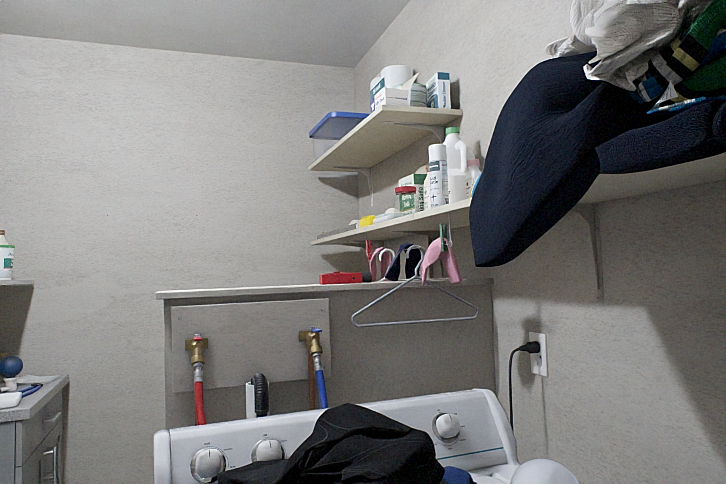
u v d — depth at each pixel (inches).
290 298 60.51
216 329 57.13
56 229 99.46
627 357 48.16
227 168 109.75
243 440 38.81
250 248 110.34
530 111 35.21
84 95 102.17
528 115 35.22
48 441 86.67
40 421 81.83
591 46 38.02
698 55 29.10
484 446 43.98
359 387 62.50
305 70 116.09
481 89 70.12
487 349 68.08
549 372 58.26
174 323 55.85
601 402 51.23
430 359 65.53
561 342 56.34
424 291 65.77
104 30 98.17
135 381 102.25
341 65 117.94
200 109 108.71
